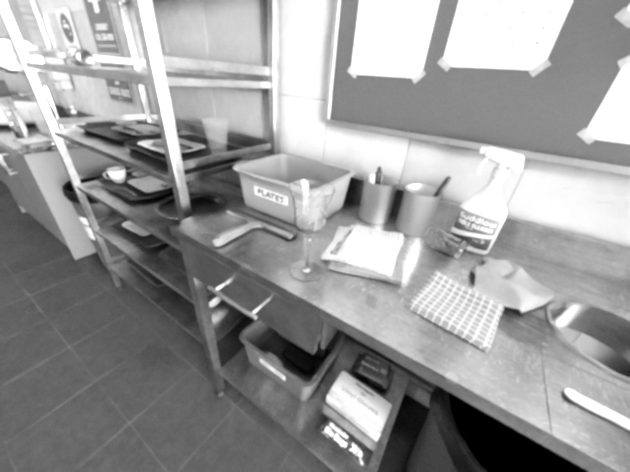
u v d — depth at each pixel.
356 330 0.476
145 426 1.062
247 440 1.045
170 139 0.698
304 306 0.534
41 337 1.366
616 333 0.547
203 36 1.070
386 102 0.773
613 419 0.359
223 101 1.150
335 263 0.623
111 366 1.262
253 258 0.629
